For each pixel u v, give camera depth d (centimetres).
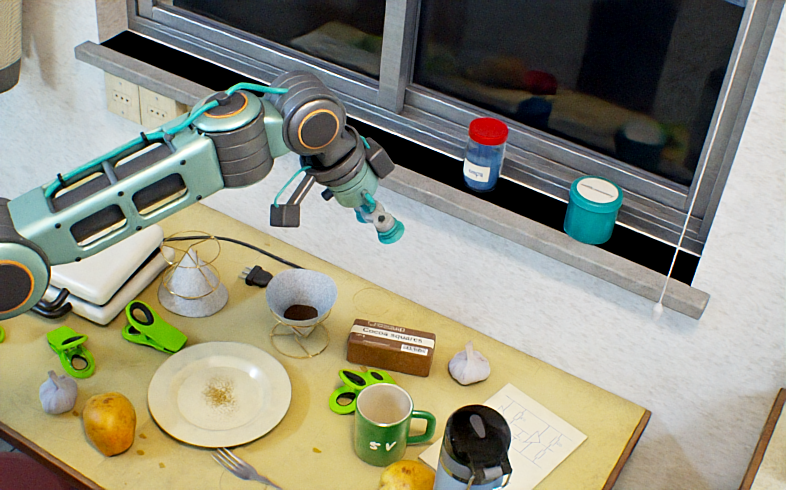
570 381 156.4
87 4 172.6
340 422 146.0
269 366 151.2
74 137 194.7
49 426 140.3
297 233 174.6
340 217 167.0
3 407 142.1
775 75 115.9
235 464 137.8
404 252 163.4
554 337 155.9
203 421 143.2
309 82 99.3
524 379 155.9
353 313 164.4
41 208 91.8
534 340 158.4
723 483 153.0
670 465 157.0
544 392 154.1
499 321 160.3
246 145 95.7
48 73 188.6
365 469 139.7
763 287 131.6
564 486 140.2
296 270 157.4
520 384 155.0
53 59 185.6
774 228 126.3
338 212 166.6
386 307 166.2
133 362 151.5
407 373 154.4
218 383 149.2
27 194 93.8
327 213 168.1
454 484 115.2
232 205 179.9
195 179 95.5
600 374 154.8
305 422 145.4
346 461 140.5
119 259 155.7
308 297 158.1
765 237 127.6
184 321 159.5
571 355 156.0
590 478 141.6
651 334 145.6
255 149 96.7
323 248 173.1
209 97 97.3
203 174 95.6
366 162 107.8
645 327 145.5
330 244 171.7
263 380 149.6
